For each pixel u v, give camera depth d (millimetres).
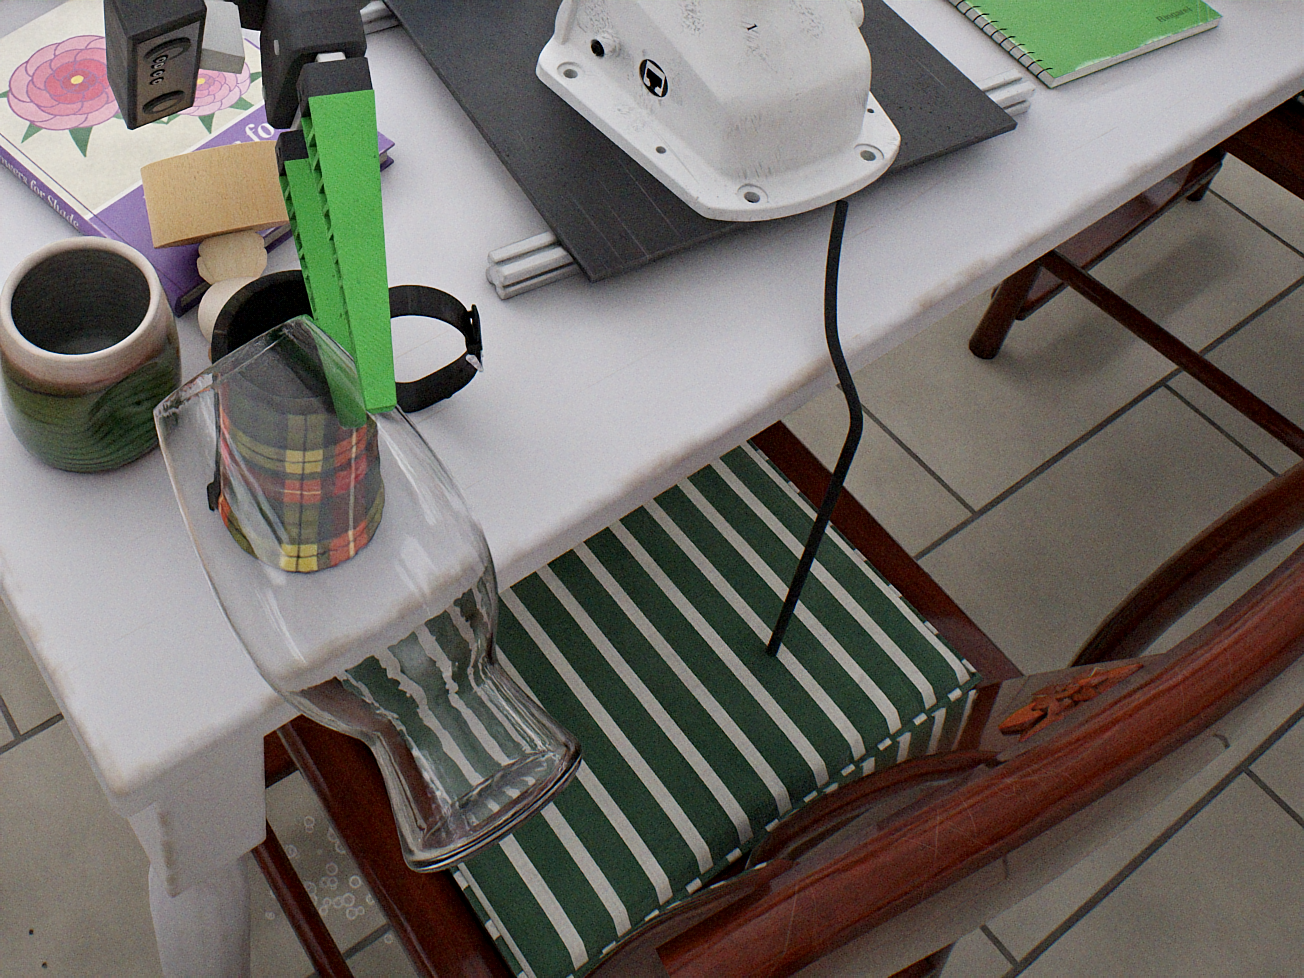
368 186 548
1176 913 1287
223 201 807
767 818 896
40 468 784
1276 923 1279
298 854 1328
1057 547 1547
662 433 800
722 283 875
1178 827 1340
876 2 1019
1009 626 1484
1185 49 1025
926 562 1536
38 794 1366
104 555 748
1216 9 1056
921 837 501
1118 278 1810
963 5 1049
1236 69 1010
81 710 691
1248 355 1725
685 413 809
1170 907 1290
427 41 989
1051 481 1605
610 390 820
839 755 919
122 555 748
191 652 711
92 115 952
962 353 1729
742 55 865
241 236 829
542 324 853
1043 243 914
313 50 562
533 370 830
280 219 820
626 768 909
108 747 677
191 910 881
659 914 598
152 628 719
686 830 883
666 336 847
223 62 612
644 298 867
